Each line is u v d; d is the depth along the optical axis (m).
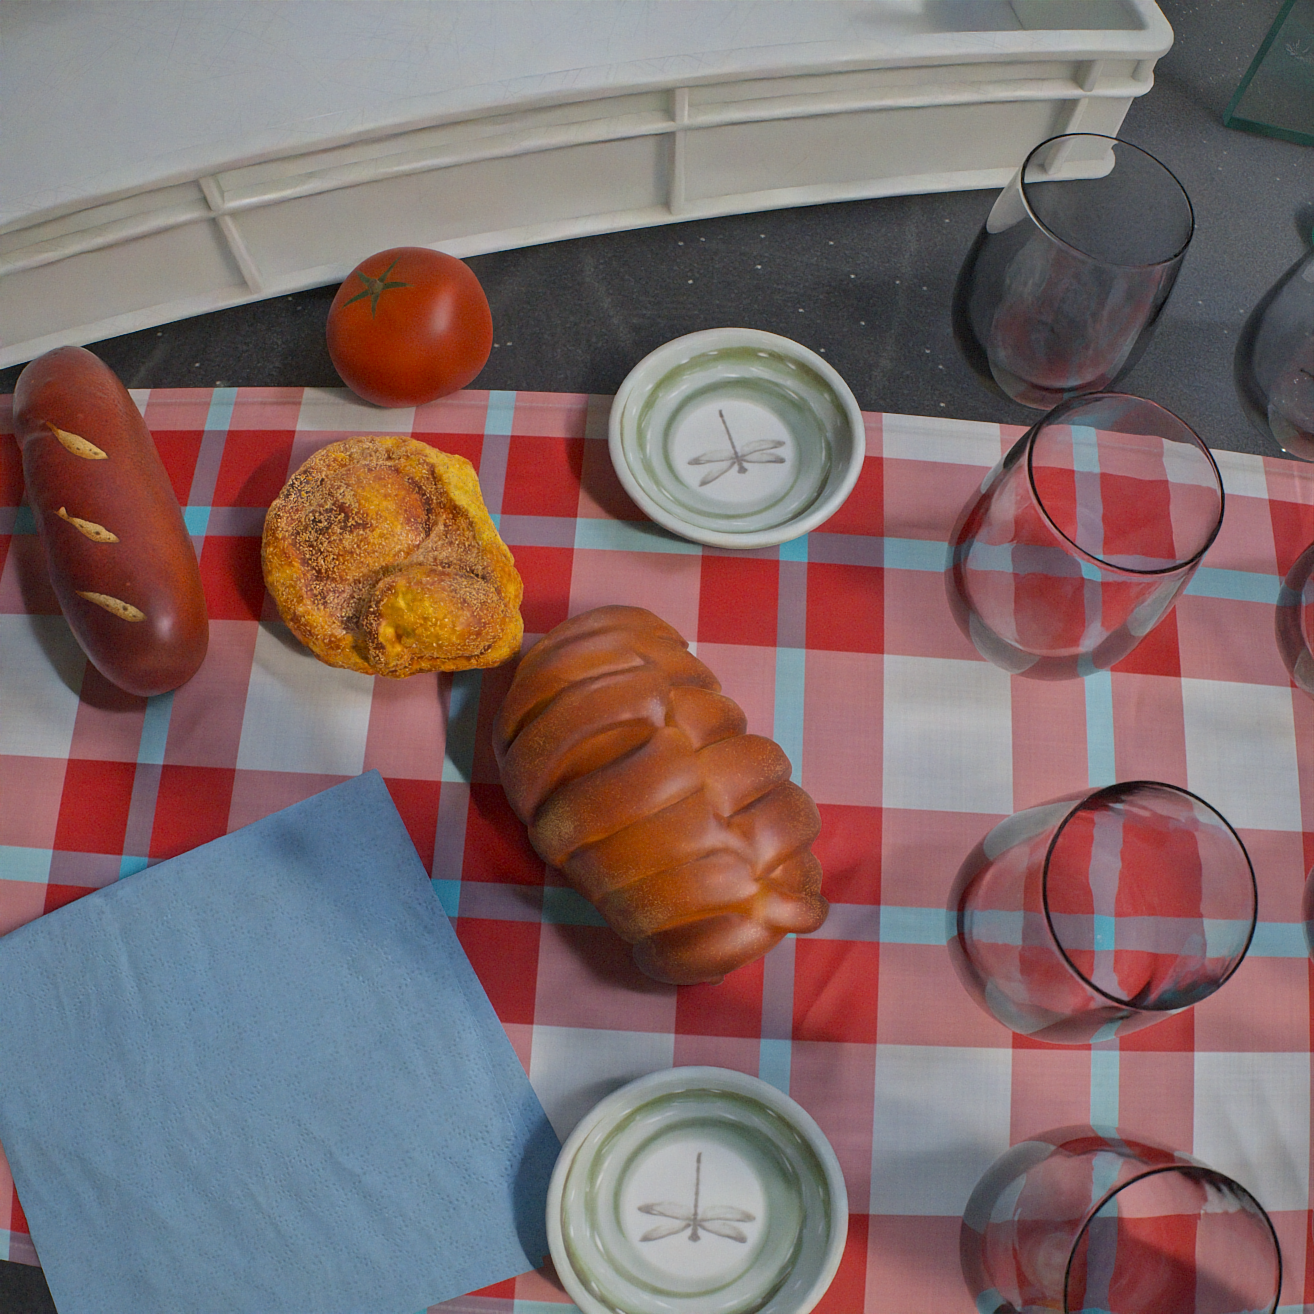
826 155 0.437
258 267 0.432
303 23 0.480
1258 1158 0.371
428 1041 0.376
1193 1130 0.374
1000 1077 0.378
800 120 0.415
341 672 0.411
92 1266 0.354
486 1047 0.377
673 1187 0.361
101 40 0.481
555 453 0.433
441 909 0.389
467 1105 0.371
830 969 0.387
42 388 0.391
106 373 0.407
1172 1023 0.383
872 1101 0.376
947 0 0.487
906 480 0.431
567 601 0.418
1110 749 0.407
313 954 0.382
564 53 0.473
